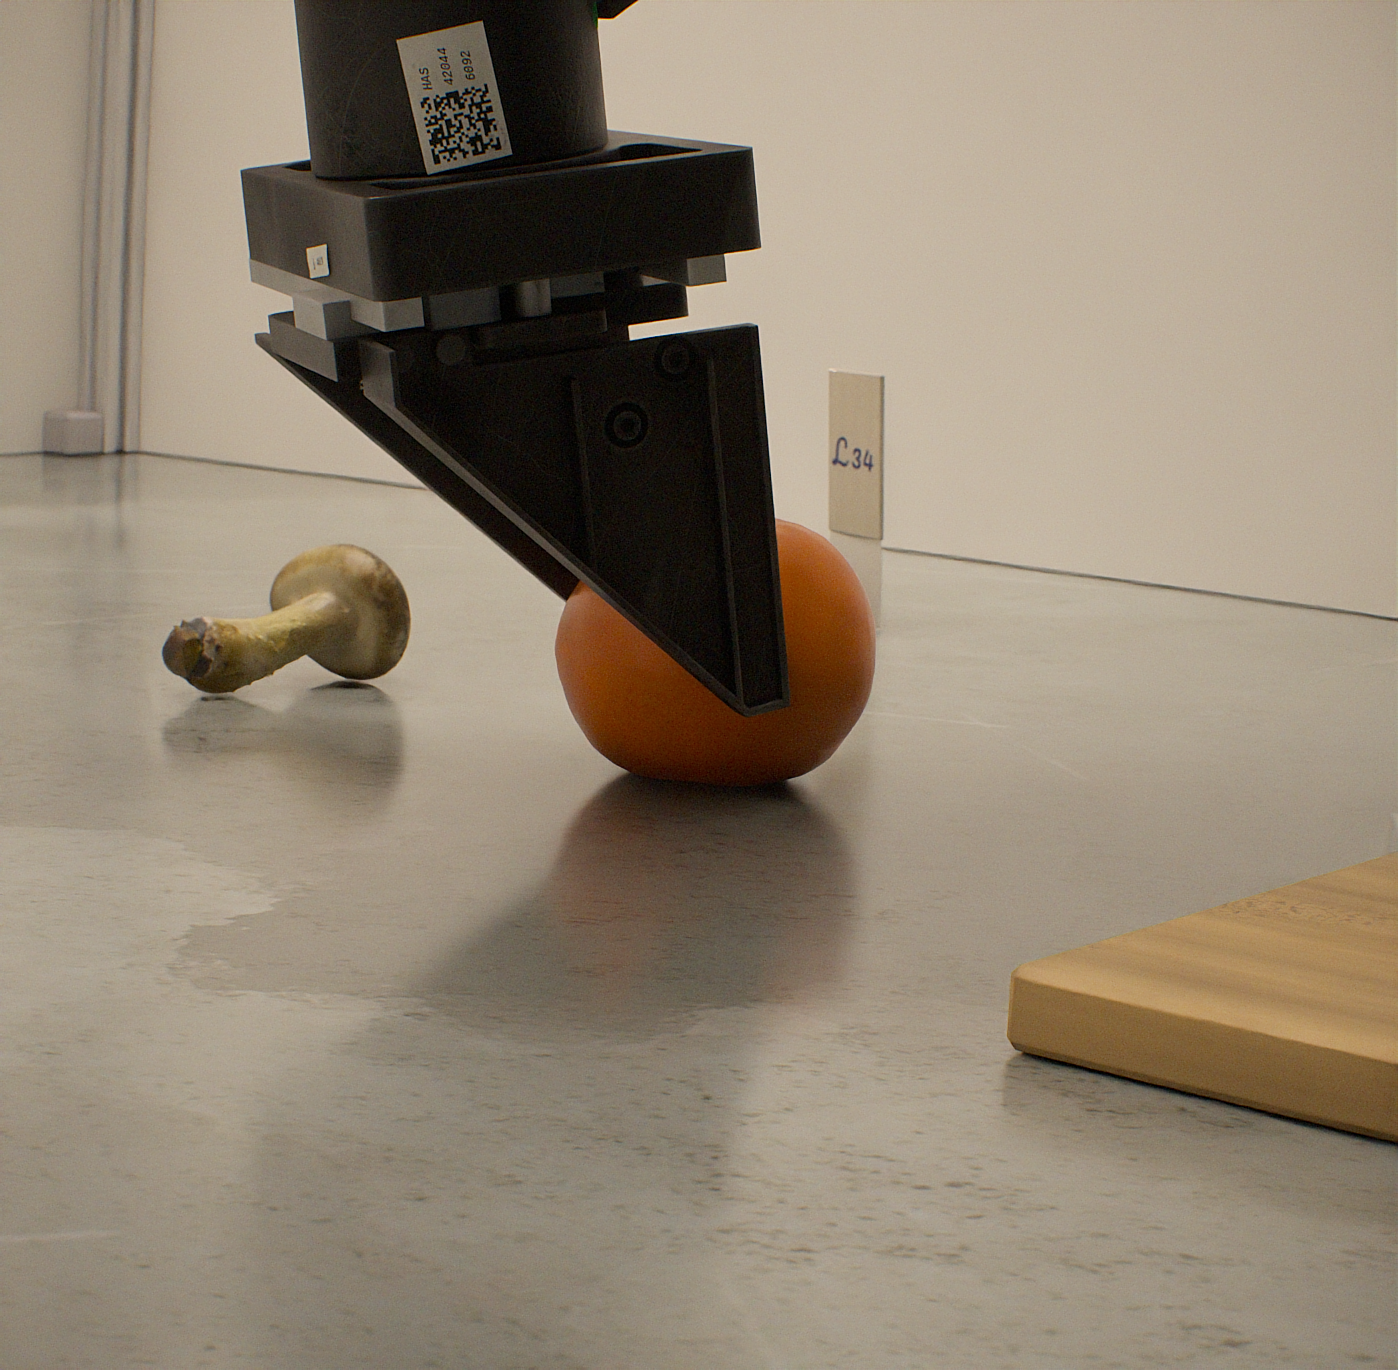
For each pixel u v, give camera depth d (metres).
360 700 0.669
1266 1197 0.347
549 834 0.535
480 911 0.475
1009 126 0.976
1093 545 0.971
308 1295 0.303
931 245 1.001
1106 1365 0.293
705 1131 0.366
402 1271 0.311
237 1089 0.373
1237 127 0.920
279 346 0.558
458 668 0.721
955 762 0.625
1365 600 0.908
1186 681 0.754
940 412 1.005
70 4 1.239
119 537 0.963
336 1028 0.403
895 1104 0.380
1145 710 0.705
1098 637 0.829
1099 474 0.967
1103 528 0.968
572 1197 0.338
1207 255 0.932
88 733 0.613
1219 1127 0.375
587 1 0.538
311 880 0.490
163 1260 0.310
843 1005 0.428
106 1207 0.326
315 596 0.683
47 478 1.153
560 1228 0.328
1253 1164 0.360
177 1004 0.411
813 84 1.027
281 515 1.049
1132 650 0.806
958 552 1.006
